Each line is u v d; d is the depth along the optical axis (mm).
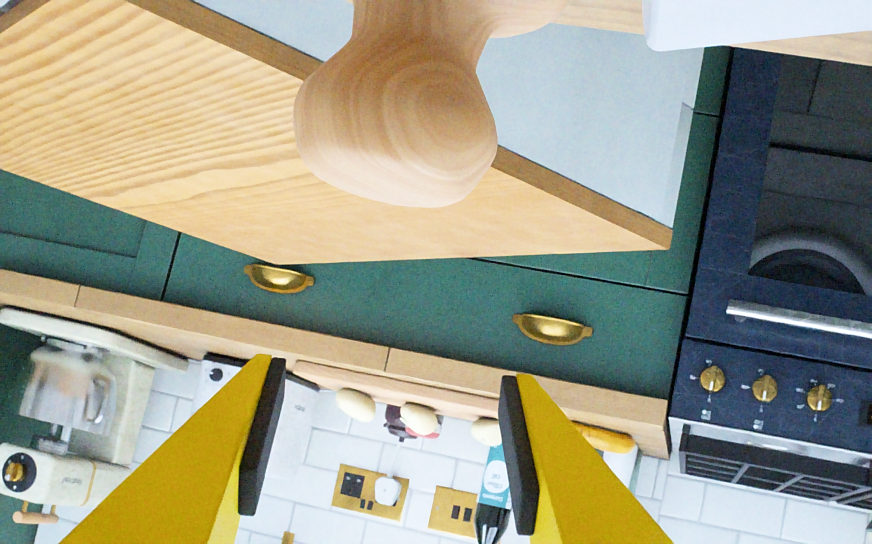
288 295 1751
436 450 2229
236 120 1000
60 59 933
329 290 1740
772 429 1535
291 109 934
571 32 1031
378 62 232
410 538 2198
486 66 969
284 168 1130
